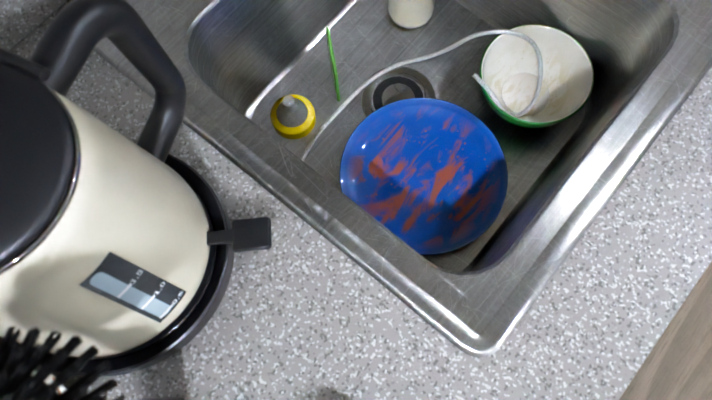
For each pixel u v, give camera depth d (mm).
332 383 477
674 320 1390
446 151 714
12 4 538
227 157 534
